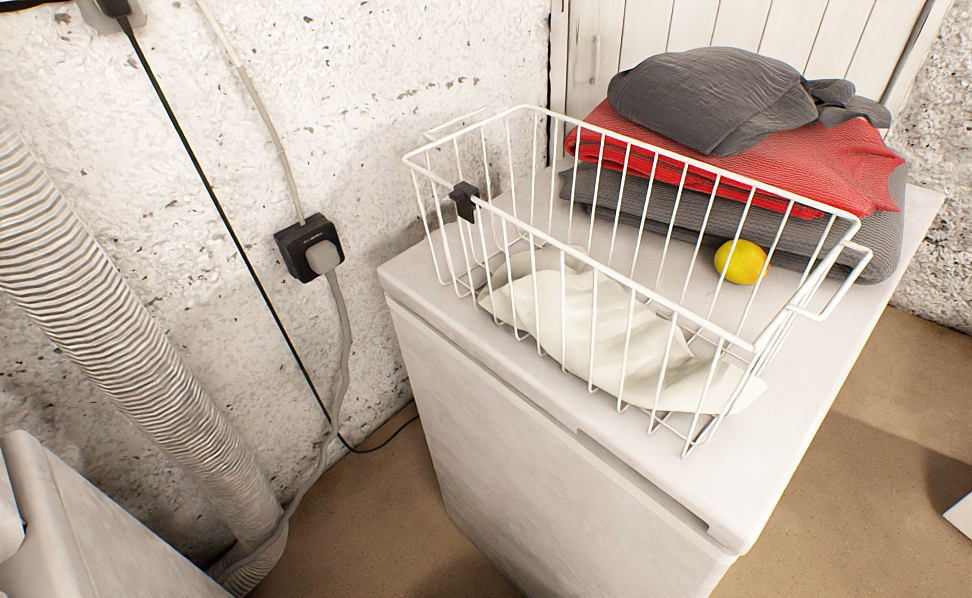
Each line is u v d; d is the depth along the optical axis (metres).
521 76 1.277
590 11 1.271
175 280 0.853
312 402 1.223
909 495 1.252
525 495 0.753
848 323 0.584
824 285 0.635
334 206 1.030
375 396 1.398
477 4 1.090
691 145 0.662
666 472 0.458
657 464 0.464
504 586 1.142
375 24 0.937
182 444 0.793
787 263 0.653
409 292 0.668
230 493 0.925
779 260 0.658
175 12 0.704
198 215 0.836
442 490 1.142
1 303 0.687
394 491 1.327
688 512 0.478
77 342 0.618
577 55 1.341
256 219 0.915
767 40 1.326
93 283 0.598
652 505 0.496
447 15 1.042
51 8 0.609
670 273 0.667
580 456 0.555
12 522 0.361
